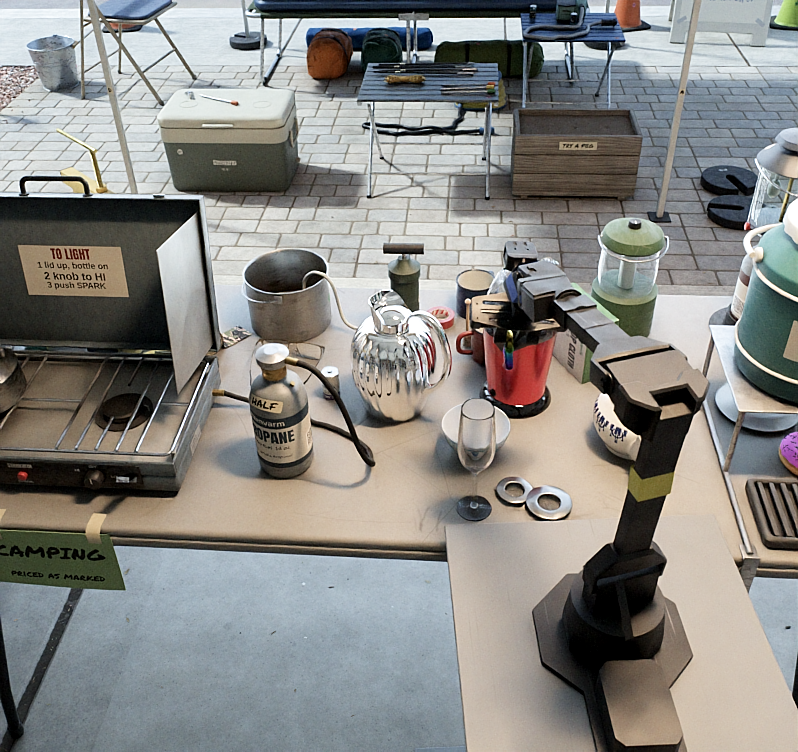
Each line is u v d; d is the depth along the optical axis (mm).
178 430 1499
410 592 2228
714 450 1541
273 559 2325
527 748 1081
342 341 1831
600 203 3863
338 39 5126
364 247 3617
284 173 3981
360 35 5550
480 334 1706
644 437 943
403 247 1696
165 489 1477
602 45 5450
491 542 1343
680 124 4525
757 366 1406
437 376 1729
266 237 3706
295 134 4122
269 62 5464
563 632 1201
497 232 3685
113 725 1962
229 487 1503
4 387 1526
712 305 1898
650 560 1090
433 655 2081
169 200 1540
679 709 1116
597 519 1374
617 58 5343
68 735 1946
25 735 1949
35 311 1696
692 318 1861
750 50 5389
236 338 1848
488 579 1287
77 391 1633
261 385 1424
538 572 1295
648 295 1743
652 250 1666
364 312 1914
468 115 4698
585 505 1447
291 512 1453
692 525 1358
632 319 1750
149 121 4758
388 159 4287
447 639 2115
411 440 1584
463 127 4575
